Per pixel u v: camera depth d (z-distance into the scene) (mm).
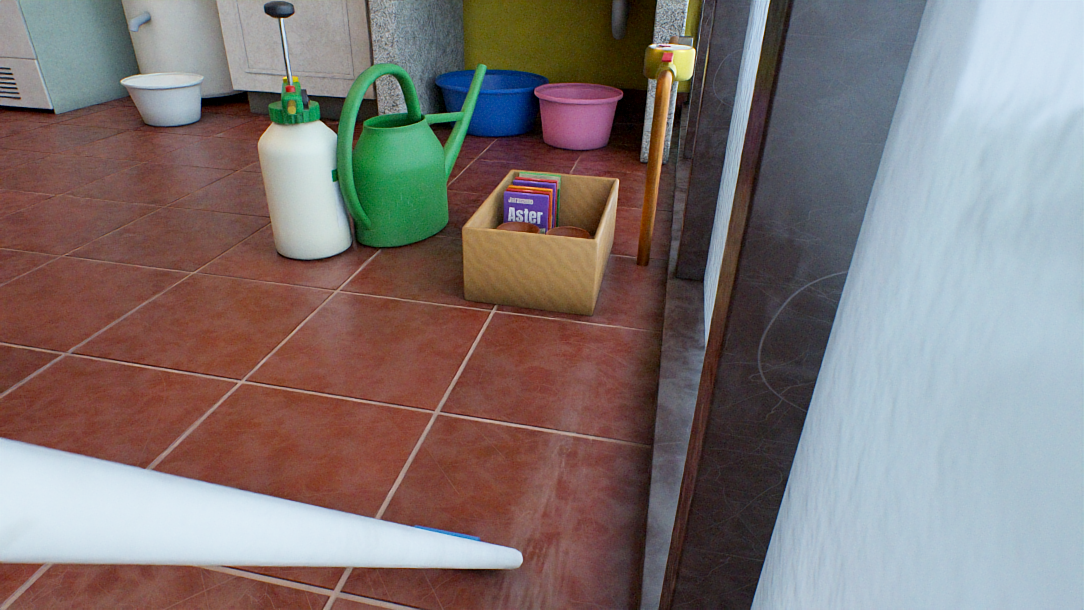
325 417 757
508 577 571
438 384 819
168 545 116
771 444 304
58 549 94
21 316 944
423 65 1862
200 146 1734
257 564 155
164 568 572
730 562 344
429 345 898
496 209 1111
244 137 1822
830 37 221
